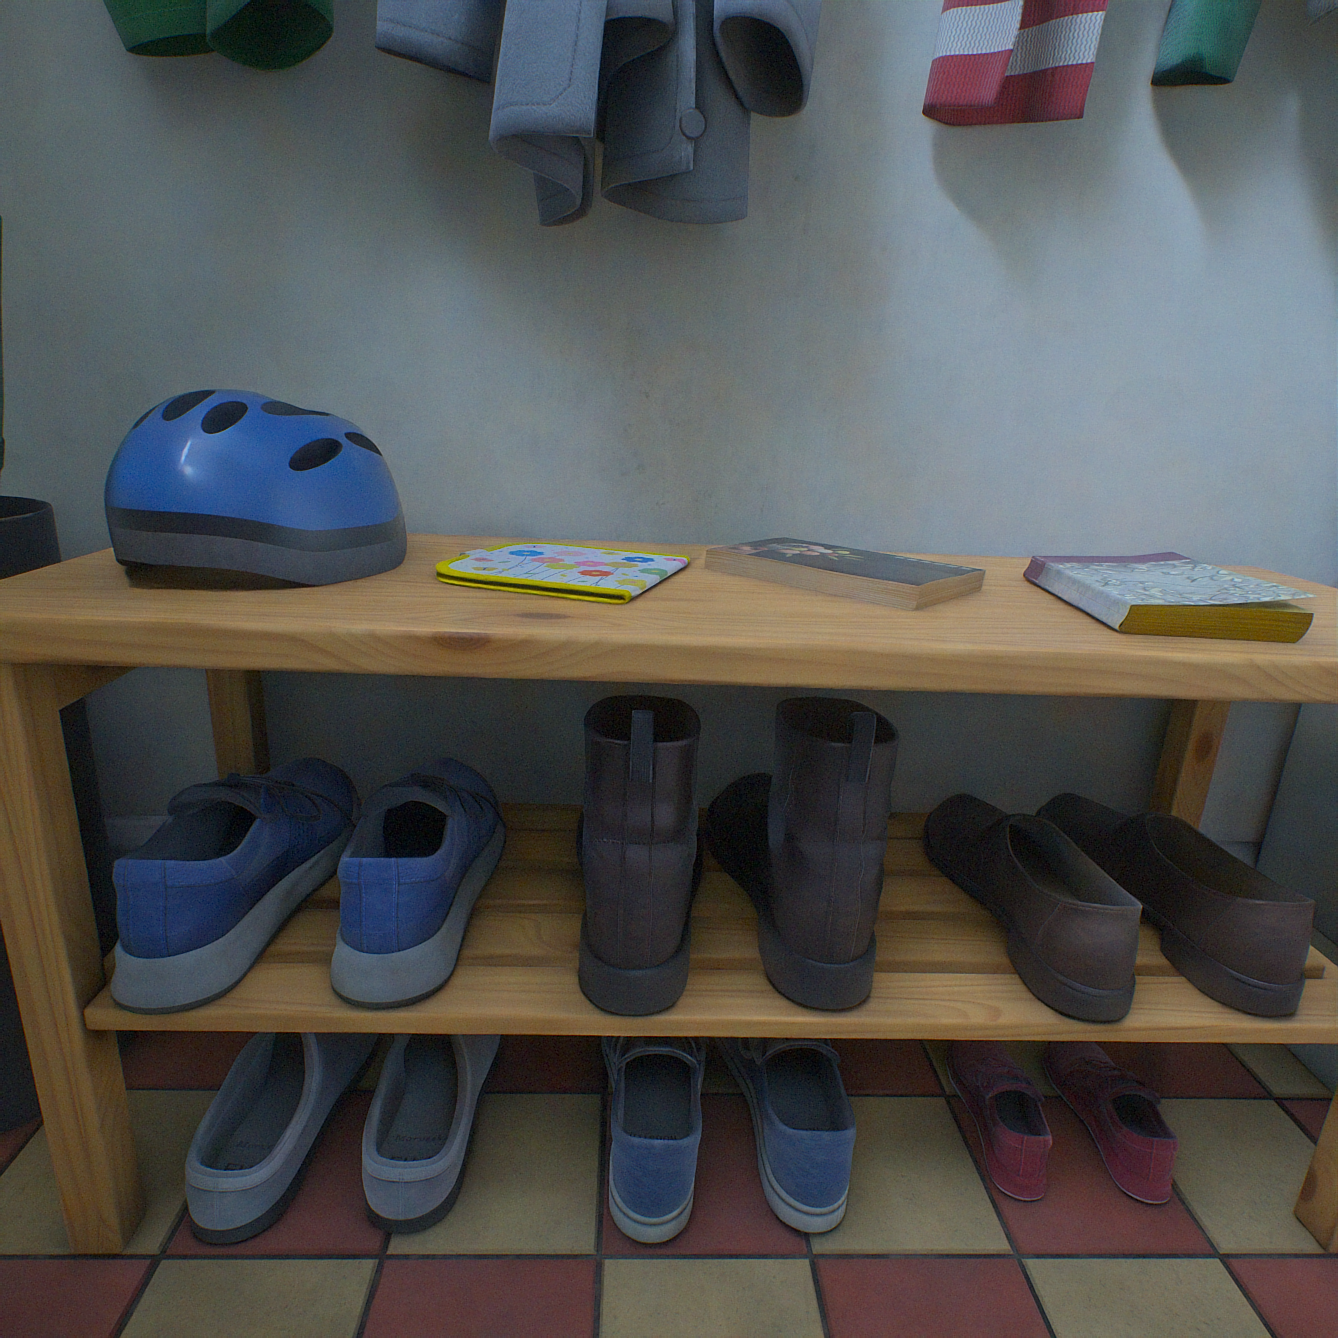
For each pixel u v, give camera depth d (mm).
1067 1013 576
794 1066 775
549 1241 625
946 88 656
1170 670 487
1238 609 516
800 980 569
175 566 586
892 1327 577
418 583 569
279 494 522
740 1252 626
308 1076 683
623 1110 694
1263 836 918
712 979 600
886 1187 681
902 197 721
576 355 749
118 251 712
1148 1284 614
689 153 571
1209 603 517
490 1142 705
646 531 797
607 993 553
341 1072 725
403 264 722
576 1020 559
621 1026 562
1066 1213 666
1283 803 868
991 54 631
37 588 510
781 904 583
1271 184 728
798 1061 781
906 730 866
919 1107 761
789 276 736
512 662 471
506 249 722
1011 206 726
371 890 541
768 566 627
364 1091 754
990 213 727
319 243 715
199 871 541
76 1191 582
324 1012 552
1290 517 815
